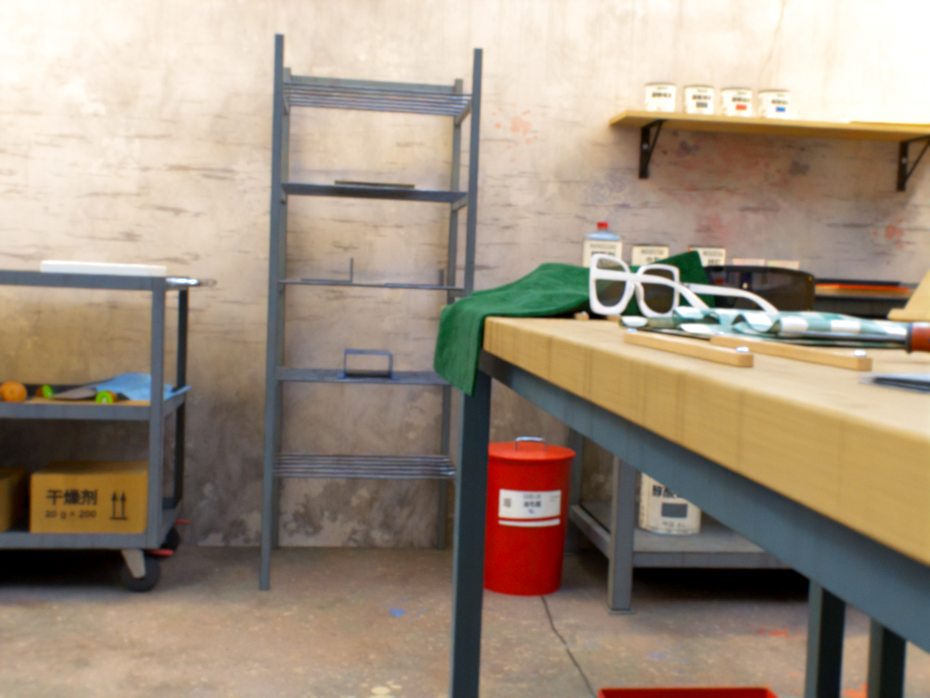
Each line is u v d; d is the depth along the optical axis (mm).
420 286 2822
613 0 3246
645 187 3299
